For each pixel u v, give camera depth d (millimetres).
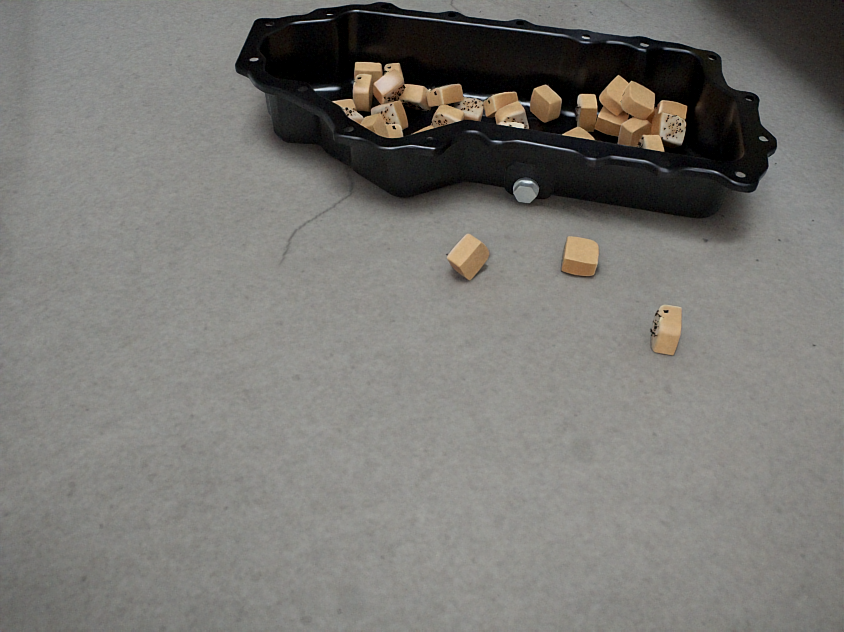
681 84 851
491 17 1074
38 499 555
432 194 802
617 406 622
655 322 661
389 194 801
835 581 523
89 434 594
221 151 848
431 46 880
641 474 579
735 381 641
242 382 632
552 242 755
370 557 531
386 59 901
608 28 1059
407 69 903
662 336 645
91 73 957
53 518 545
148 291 700
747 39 1048
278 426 603
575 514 556
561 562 531
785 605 511
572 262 711
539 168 771
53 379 630
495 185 804
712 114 806
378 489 567
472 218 777
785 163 853
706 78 798
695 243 758
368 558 530
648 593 516
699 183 739
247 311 686
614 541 542
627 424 610
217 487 565
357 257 736
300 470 577
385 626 498
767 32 1064
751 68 994
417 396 625
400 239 754
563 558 533
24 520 544
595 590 517
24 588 510
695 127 832
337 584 517
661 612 507
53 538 535
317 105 757
